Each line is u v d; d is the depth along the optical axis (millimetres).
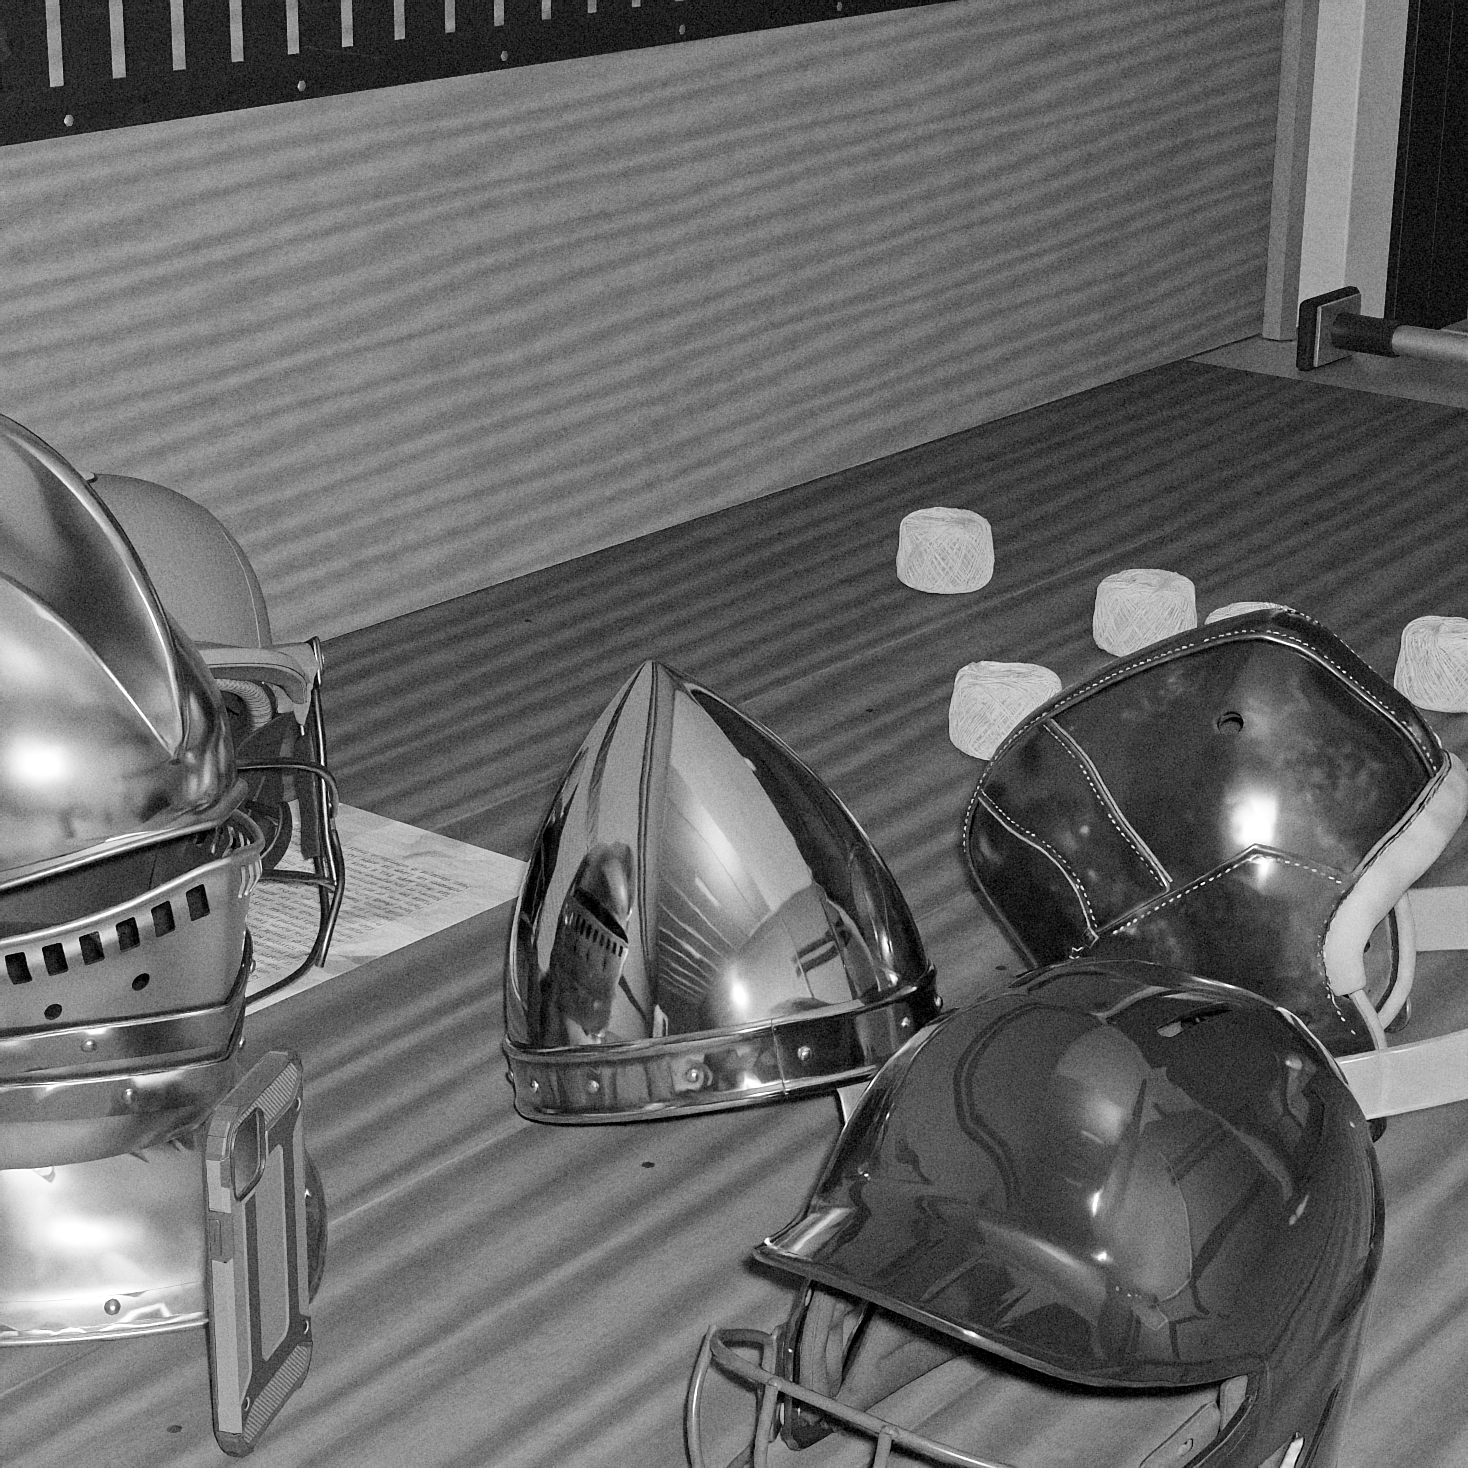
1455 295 3487
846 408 2748
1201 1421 1177
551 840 1518
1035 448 2850
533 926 1511
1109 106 2977
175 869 1537
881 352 2771
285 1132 1300
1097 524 2620
